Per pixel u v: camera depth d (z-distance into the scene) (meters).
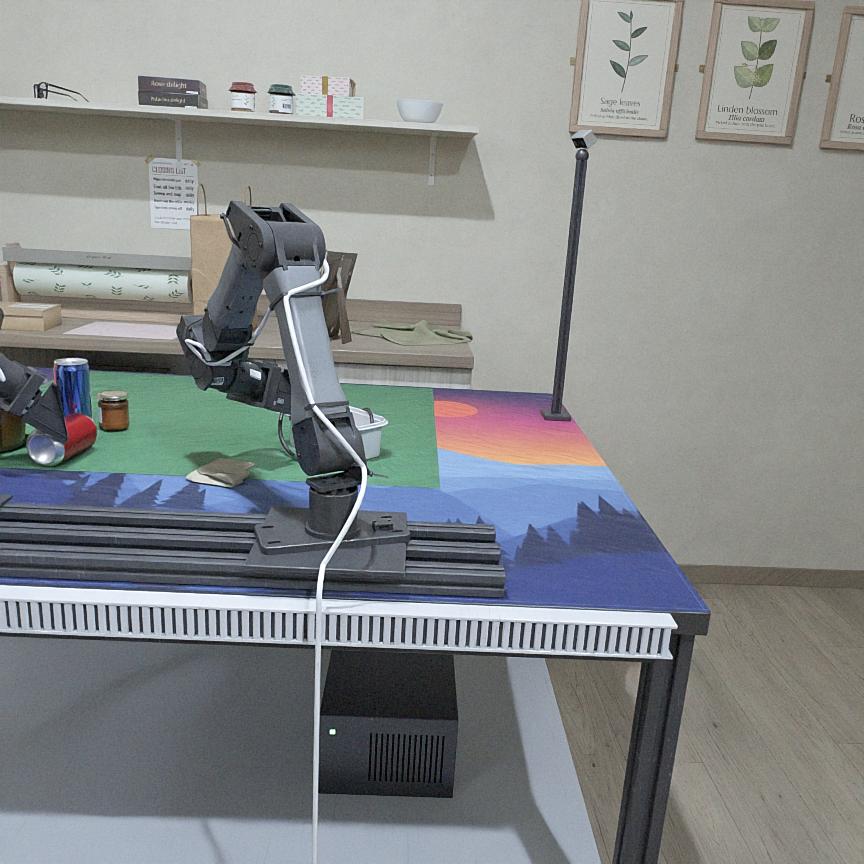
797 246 2.624
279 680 1.807
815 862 1.688
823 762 2.003
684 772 1.938
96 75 2.403
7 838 1.333
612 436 2.785
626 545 1.136
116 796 1.438
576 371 2.715
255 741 1.602
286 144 2.477
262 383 1.321
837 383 2.761
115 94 2.419
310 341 0.991
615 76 2.450
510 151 2.508
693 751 2.016
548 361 2.701
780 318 2.689
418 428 1.656
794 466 2.842
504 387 2.721
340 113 2.286
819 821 1.805
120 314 2.383
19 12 2.348
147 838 1.349
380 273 2.598
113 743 1.573
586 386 2.731
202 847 1.337
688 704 2.209
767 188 2.568
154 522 1.063
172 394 1.813
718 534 2.905
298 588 0.953
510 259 2.601
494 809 1.459
